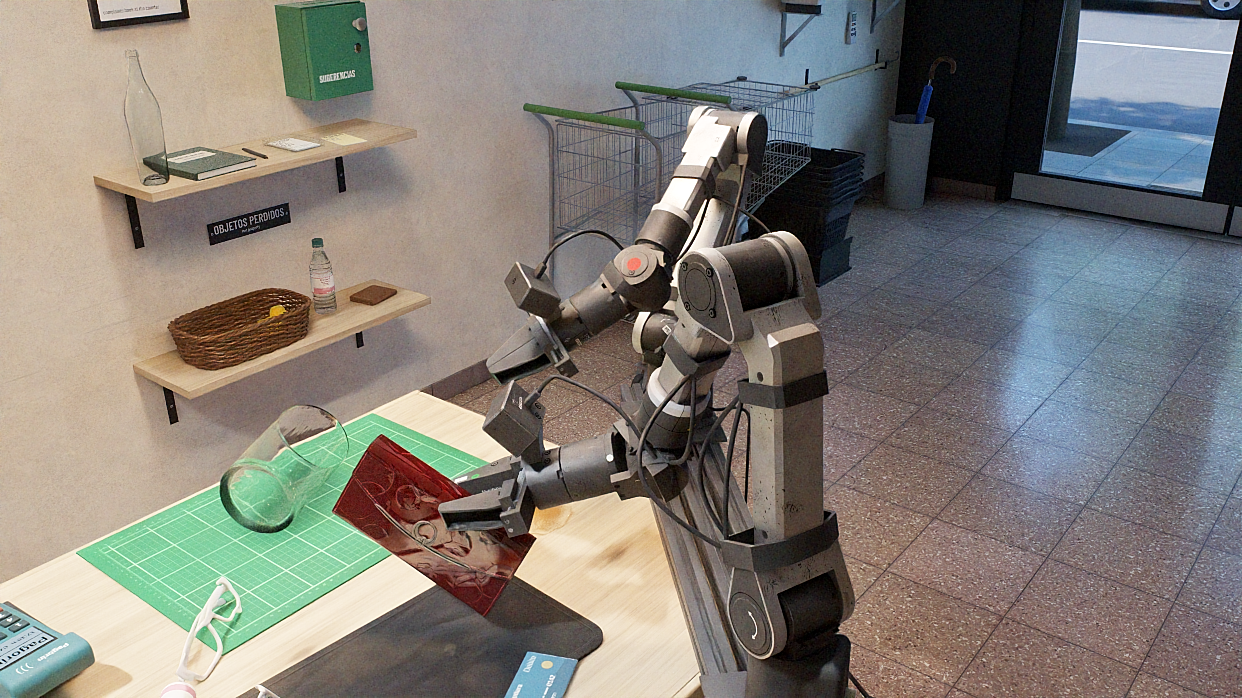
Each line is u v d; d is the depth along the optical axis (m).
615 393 3.807
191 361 2.796
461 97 3.494
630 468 1.043
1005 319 4.390
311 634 1.151
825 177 4.536
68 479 2.755
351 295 3.208
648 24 4.163
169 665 1.108
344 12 2.910
